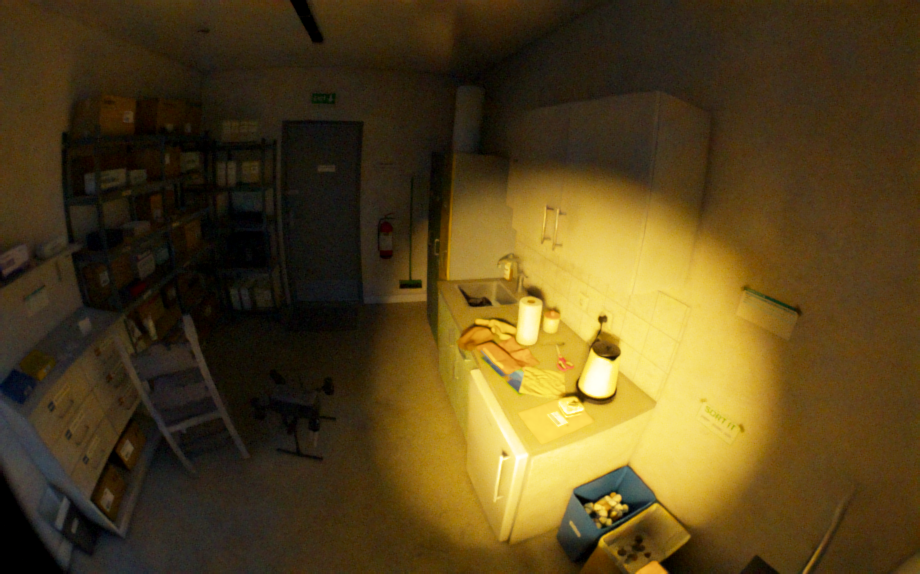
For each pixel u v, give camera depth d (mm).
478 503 1336
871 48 348
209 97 2282
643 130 852
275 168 2783
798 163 639
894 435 247
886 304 378
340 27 1808
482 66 2913
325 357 2419
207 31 1297
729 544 589
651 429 1113
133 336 1098
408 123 3273
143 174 1232
